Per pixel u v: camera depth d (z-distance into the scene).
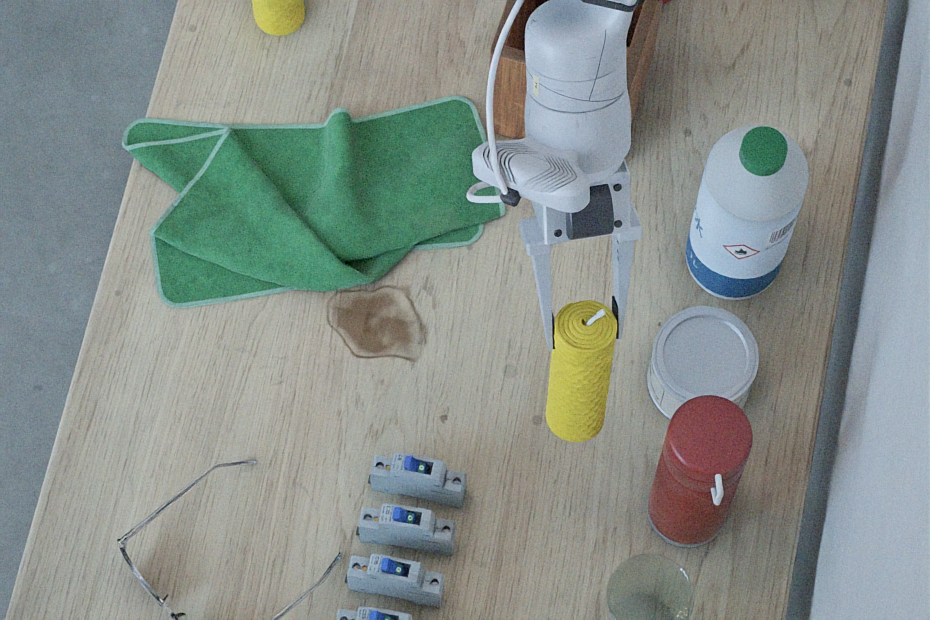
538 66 1.721
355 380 2.213
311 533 2.163
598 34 1.700
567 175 1.734
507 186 1.748
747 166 2.042
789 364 2.222
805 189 2.077
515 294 2.243
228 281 2.242
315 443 2.192
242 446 2.190
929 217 1.838
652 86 2.317
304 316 2.234
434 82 2.316
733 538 2.165
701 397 1.988
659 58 2.327
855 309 2.295
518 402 2.207
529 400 2.208
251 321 2.232
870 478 1.887
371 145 2.291
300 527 2.165
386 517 2.099
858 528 1.902
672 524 2.111
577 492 2.179
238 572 2.151
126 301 2.237
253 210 2.255
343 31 2.334
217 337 2.226
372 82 2.316
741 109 2.310
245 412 2.201
